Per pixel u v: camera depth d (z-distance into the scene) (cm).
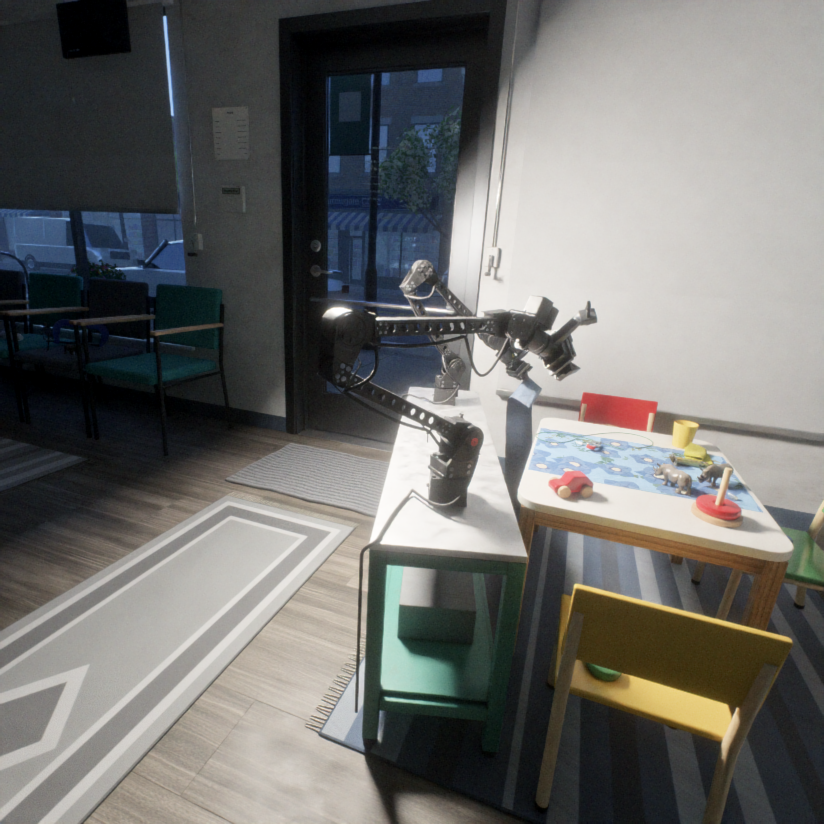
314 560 173.7
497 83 211.1
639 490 130.2
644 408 214.3
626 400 216.4
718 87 183.6
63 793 94.9
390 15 218.8
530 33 203.5
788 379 200.4
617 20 188.8
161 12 253.6
